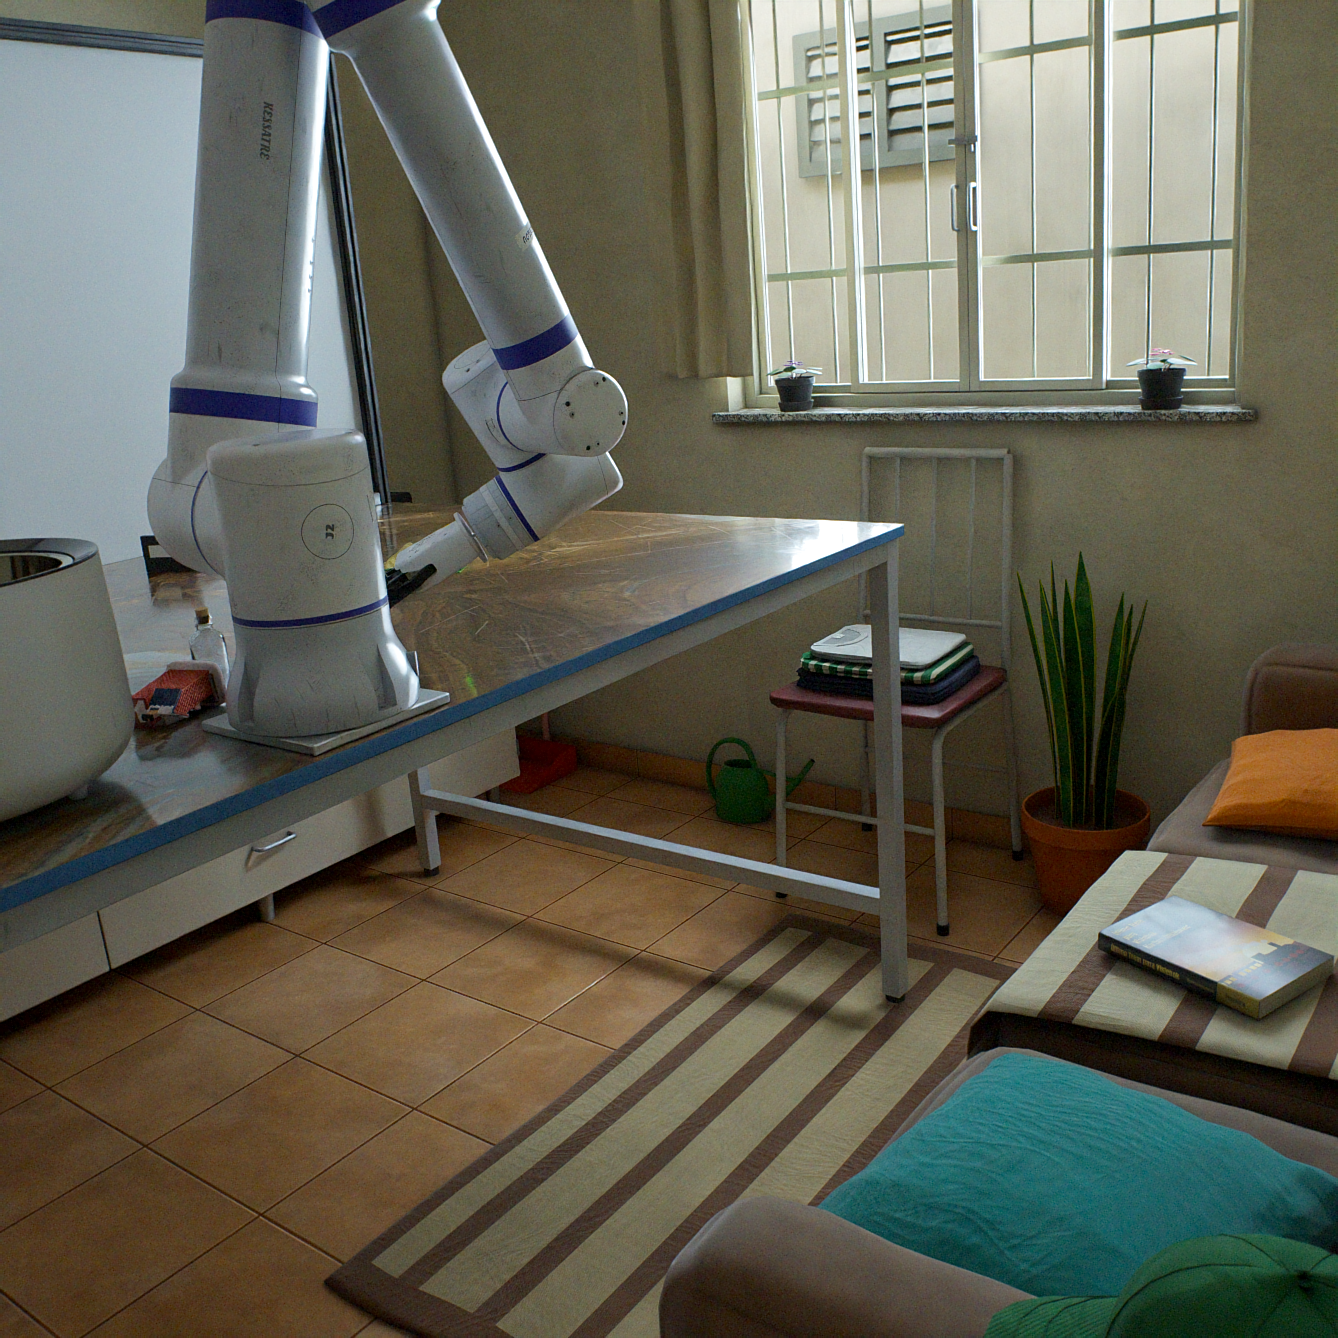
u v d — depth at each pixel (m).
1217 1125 1.247
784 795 2.840
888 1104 2.129
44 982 2.498
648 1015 2.467
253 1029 2.519
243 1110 2.257
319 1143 2.151
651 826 3.350
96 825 1.119
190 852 1.148
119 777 1.238
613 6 3.092
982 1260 1.091
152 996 2.672
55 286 2.288
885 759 2.298
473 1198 1.977
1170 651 2.705
